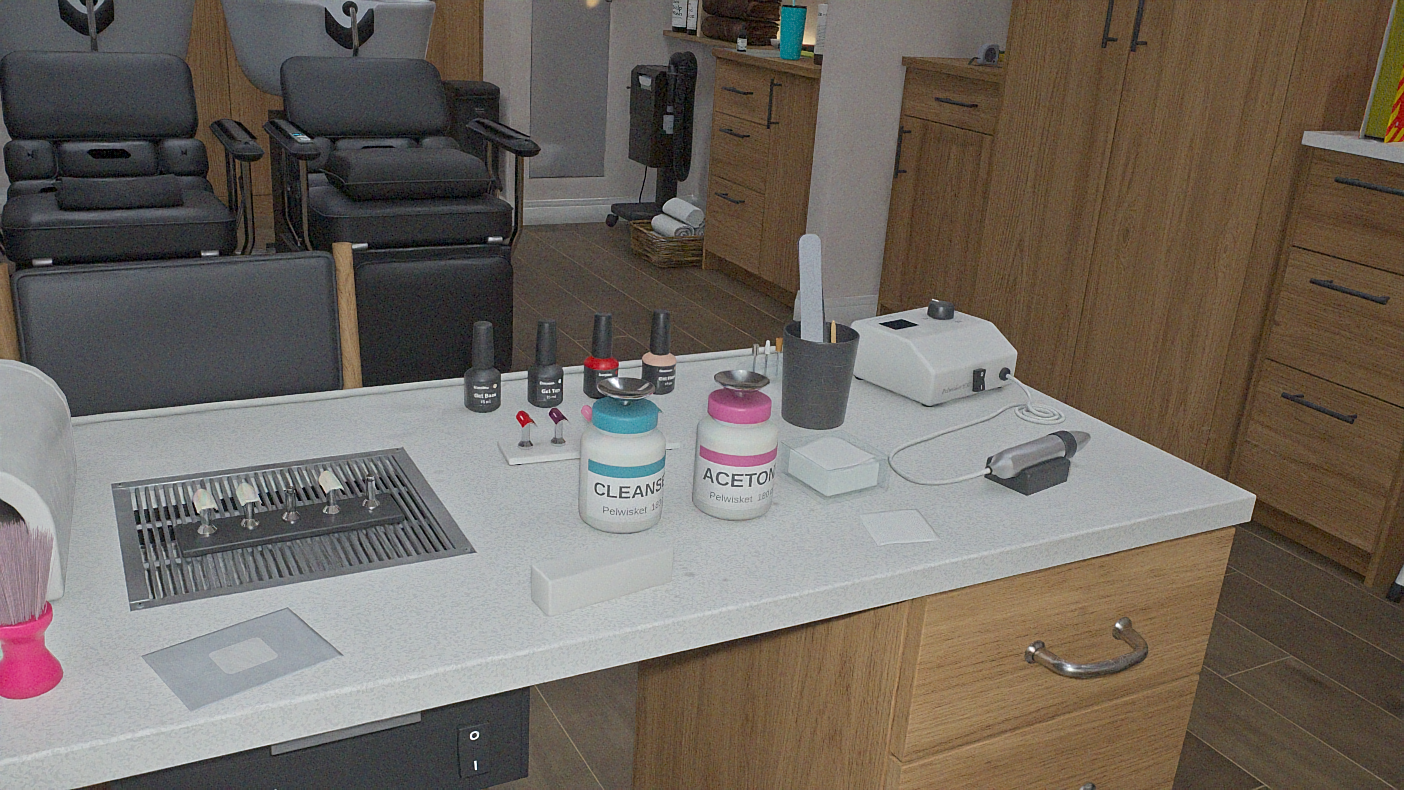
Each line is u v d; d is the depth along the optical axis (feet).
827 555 2.837
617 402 2.857
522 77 16.527
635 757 4.593
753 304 14.081
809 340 3.635
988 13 12.951
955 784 3.168
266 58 12.168
